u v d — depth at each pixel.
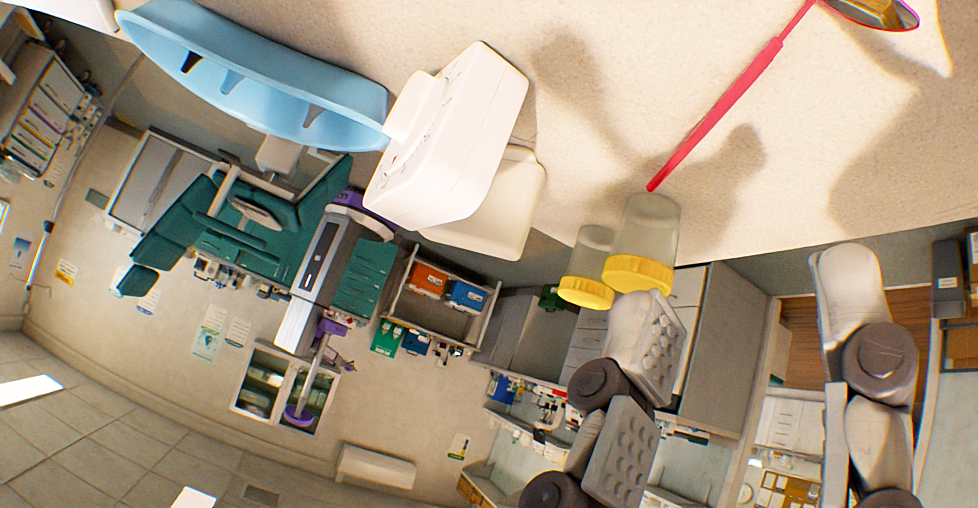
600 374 0.080
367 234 3.136
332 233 2.821
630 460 0.070
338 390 3.929
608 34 0.145
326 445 3.807
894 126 0.112
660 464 2.419
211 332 3.500
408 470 3.922
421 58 0.197
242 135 2.626
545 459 3.544
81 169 3.022
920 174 0.122
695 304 1.986
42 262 2.756
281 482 3.189
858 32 0.089
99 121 1.199
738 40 0.121
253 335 3.665
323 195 2.068
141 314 3.224
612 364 0.080
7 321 2.273
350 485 3.823
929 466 0.936
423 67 0.204
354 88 0.217
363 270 3.608
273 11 0.185
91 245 3.044
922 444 1.017
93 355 2.947
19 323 2.506
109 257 3.126
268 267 3.284
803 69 0.117
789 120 0.144
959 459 0.787
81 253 2.986
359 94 0.217
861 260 0.052
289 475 3.420
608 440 0.068
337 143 0.253
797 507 3.977
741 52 0.125
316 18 0.185
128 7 0.194
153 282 1.851
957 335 0.981
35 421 1.632
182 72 0.216
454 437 4.335
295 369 3.484
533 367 3.726
